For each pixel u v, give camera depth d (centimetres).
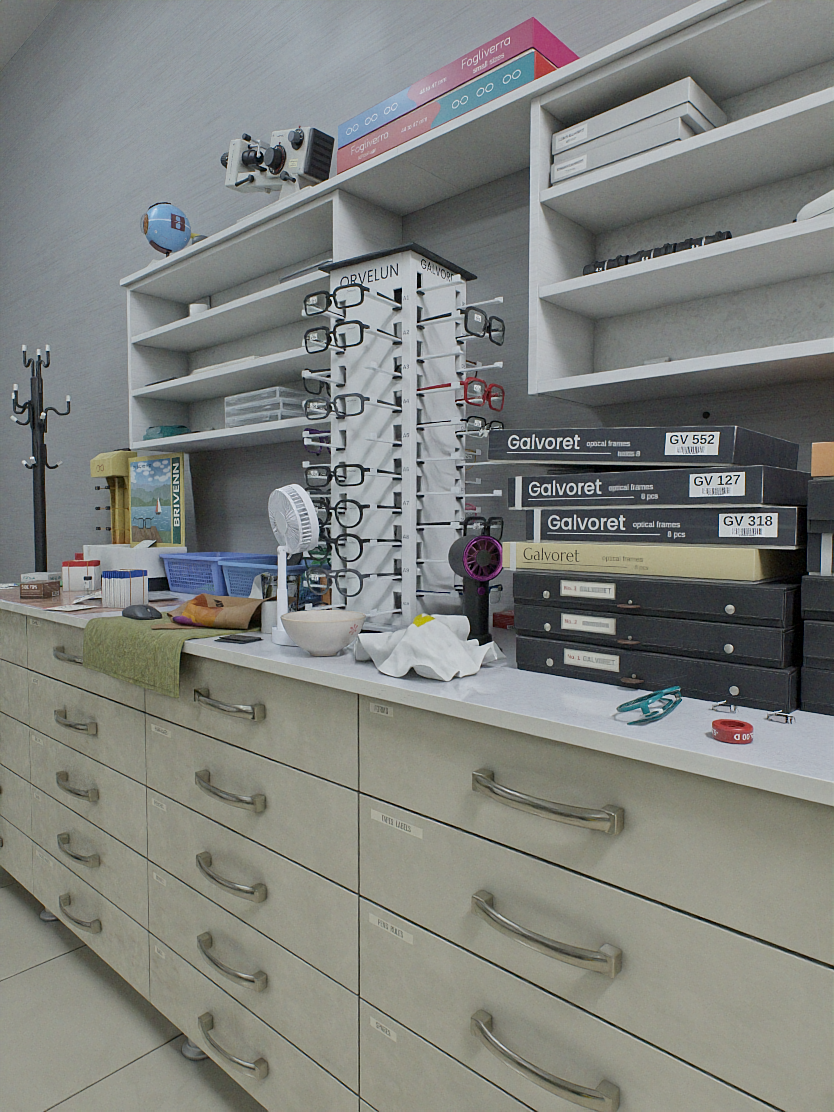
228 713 114.5
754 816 64.3
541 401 147.4
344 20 182.3
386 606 130.0
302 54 193.6
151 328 227.0
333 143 174.6
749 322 119.3
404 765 93.4
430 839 90.8
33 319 323.9
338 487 135.4
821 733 70.9
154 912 140.5
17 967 170.9
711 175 113.7
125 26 258.0
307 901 108.0
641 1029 72.4
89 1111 129.4
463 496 137.3
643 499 89.6
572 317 132.3
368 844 98.5
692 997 68.7
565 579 95.1
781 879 63.0
